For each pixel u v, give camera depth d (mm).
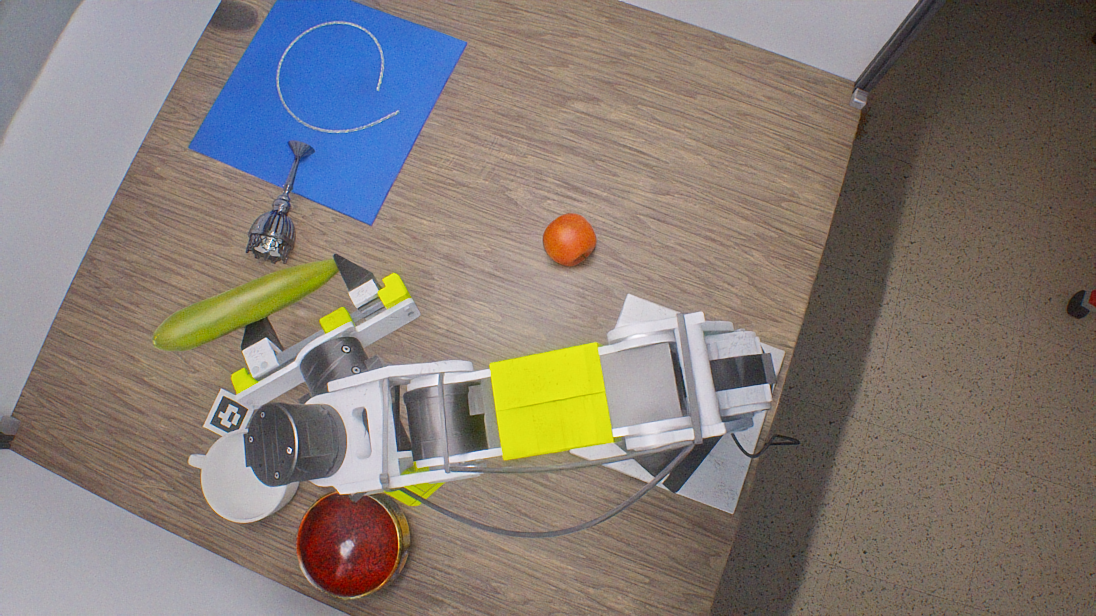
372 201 891
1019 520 1496
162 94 923
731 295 864
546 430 452
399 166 901
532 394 458
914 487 1518
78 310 870
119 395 846
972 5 1783
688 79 928
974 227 1647
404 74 930
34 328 837
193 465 769
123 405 843
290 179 872
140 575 646
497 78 931
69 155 799
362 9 953
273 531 809
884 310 1605
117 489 821
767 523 1507
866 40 839
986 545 1486
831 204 888
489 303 865
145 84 883
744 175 897
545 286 869
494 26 948
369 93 924
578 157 905
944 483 1518
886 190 1669
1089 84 1731
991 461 1526
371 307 578
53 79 733
